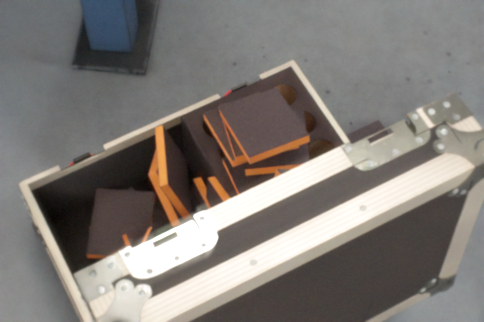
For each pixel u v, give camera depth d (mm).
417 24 1937
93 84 1873
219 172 1585
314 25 1938
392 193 1156
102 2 1773
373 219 1146
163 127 1636
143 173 1735
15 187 1766
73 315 1647
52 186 1626
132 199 1689
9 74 1886
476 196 1253
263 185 1164
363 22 1940
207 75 1881
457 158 1178
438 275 1431
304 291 1220
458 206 1254
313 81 1873
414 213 1198
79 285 1101
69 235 1701
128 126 1827
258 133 1533
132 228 1662
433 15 1947
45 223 1551
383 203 1149
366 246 1205
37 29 1938
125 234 1597
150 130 1639
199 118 1638
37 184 1600
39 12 1958
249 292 1137
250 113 1565
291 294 1206
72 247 1690
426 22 1939
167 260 1117
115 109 1845
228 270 1109
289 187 1162
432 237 1295
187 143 1691
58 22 1946
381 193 1156
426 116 1209
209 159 1599
